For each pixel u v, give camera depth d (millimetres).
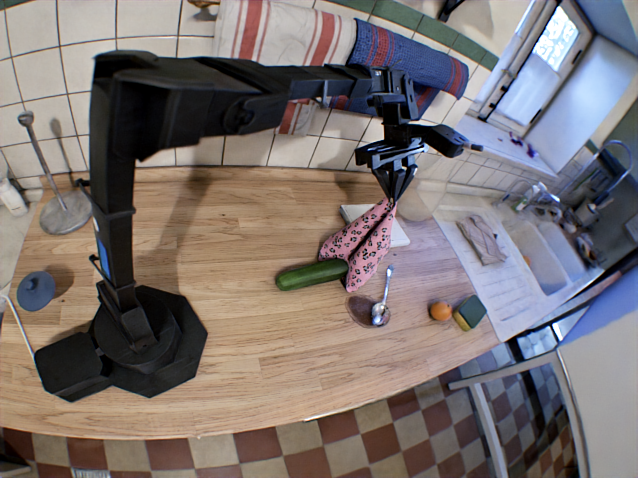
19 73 294
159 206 599
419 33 414
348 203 748
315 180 765
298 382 434
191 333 439
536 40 606
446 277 663
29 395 289
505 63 722
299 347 475
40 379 305
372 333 522
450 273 676
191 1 274
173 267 517
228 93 133
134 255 510
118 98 107
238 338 462
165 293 471
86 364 320
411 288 614
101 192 158
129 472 774
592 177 1029
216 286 514
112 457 795
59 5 225
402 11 367
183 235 567
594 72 594
